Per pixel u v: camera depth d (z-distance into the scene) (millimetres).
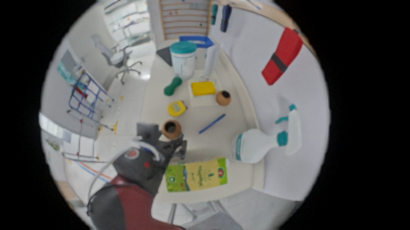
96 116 1136
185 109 353
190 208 766
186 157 305
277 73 123
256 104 296
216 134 334
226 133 334
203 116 362
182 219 679
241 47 296
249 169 272
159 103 386
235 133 333
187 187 214
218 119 345
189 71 380
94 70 936
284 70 102
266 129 242
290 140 78
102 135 1124
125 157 107
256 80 271
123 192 72
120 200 58
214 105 380
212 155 305
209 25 1078
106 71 1277
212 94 387
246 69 317
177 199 241
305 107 70
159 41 1497
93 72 927
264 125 253
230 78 446
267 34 115
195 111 370
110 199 50
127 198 68
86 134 849
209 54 315
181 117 361
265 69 163
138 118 1235
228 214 399
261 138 166
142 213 63
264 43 154
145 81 1505
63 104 360
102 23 460
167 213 723
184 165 241
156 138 160
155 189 114
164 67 479
